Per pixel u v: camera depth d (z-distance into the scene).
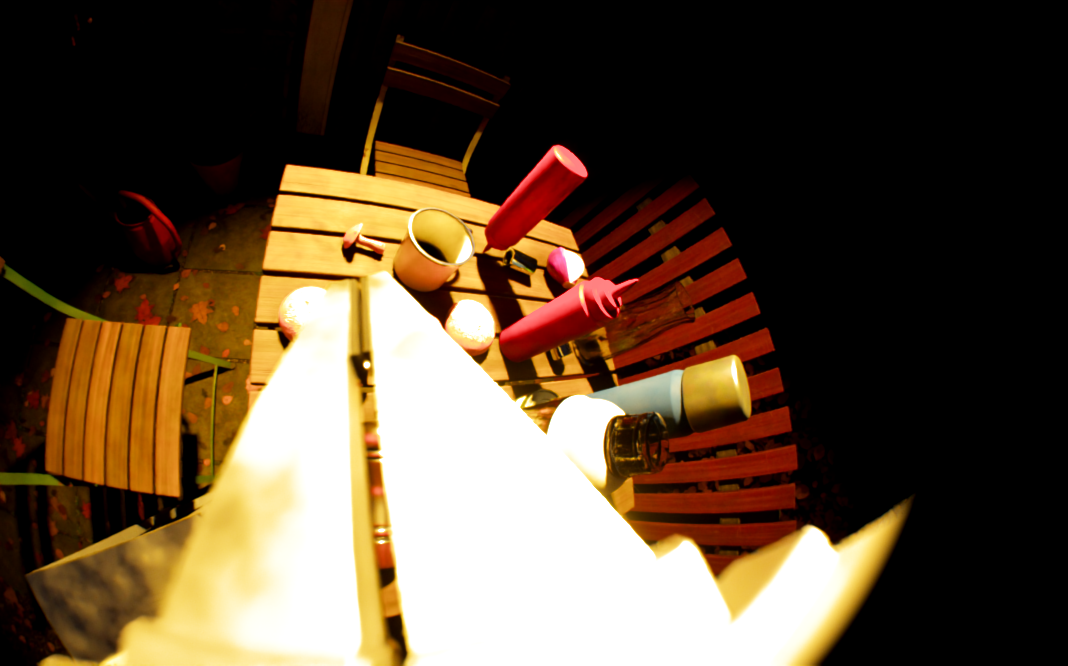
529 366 0.409
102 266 0.788
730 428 0.516
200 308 0.911
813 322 0.479
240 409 0.852
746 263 0.796
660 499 0.684
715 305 0.940
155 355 0.447
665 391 0.240
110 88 0.614
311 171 0.406
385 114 1.157
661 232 0.785
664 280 0.785
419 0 3.788
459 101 0.793
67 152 0.754
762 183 0.633
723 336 0.912
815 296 0.500
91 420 0.342
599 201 1.043
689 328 0.692
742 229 0.867
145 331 0.452
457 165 0.989
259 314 0.304
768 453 0.383
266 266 0.327
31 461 0.422
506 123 1.220
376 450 0.250
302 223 0.366
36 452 0.448
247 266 1.040
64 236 0.730
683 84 0.915
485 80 0.728
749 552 0.507
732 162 0.869
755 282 0.761
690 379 0.217
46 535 0.348
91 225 0.807
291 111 1.066
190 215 1.018
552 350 0.415
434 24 2.955
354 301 0.070
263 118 1.051
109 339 0.410
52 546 0.344
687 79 0.858
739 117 0.670
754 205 0.689
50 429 0.285
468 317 0.358
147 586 0.180
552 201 0.313
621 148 0.900
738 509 0.417
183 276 0.925
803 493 0.377
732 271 0.548
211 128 0.826
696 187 0.632
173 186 1.026
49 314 0.625
